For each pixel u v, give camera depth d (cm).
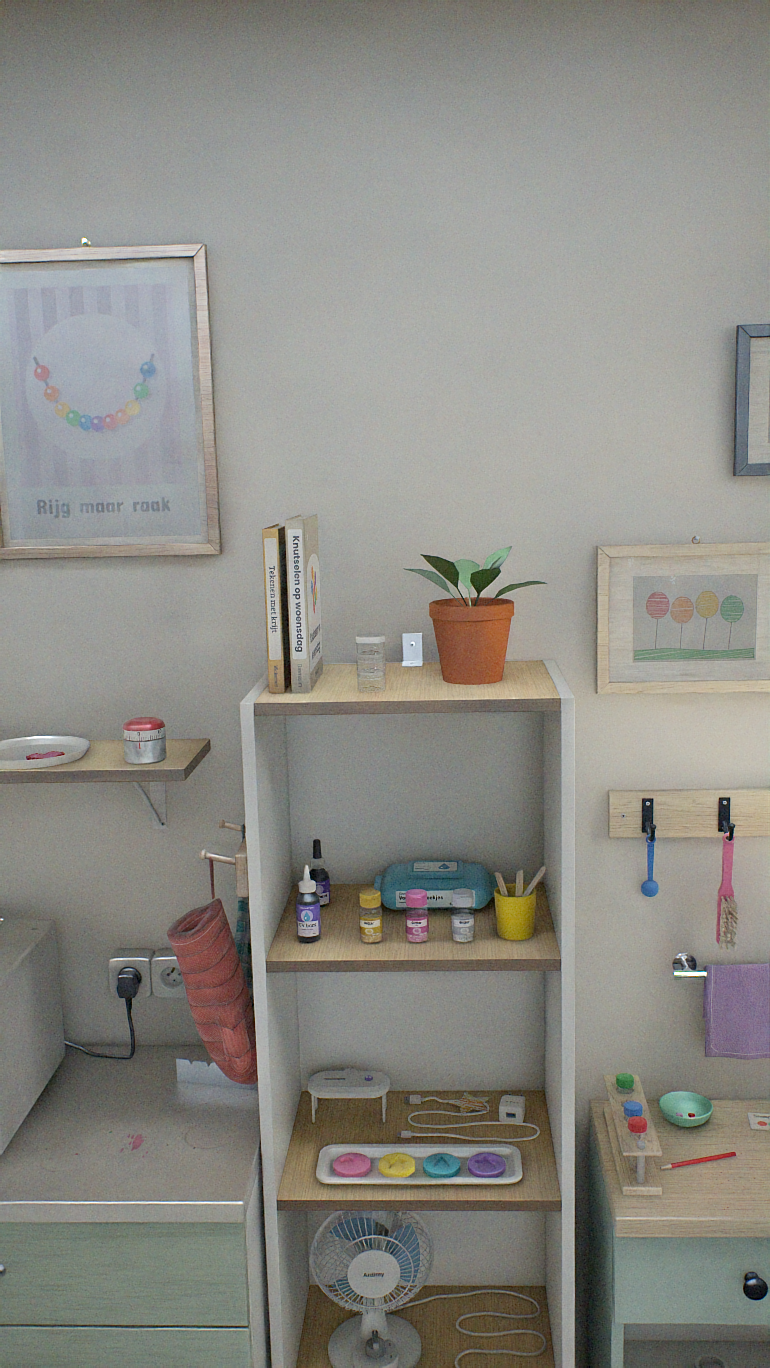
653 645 192.6
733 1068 205.8
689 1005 204.2
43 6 181.0
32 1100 184.8
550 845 184.2
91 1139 178.9
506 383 187.8
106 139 183.9
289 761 197.4
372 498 191.7
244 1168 170.5
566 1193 174.6
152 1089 192.8
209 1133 179.7
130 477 191.7
